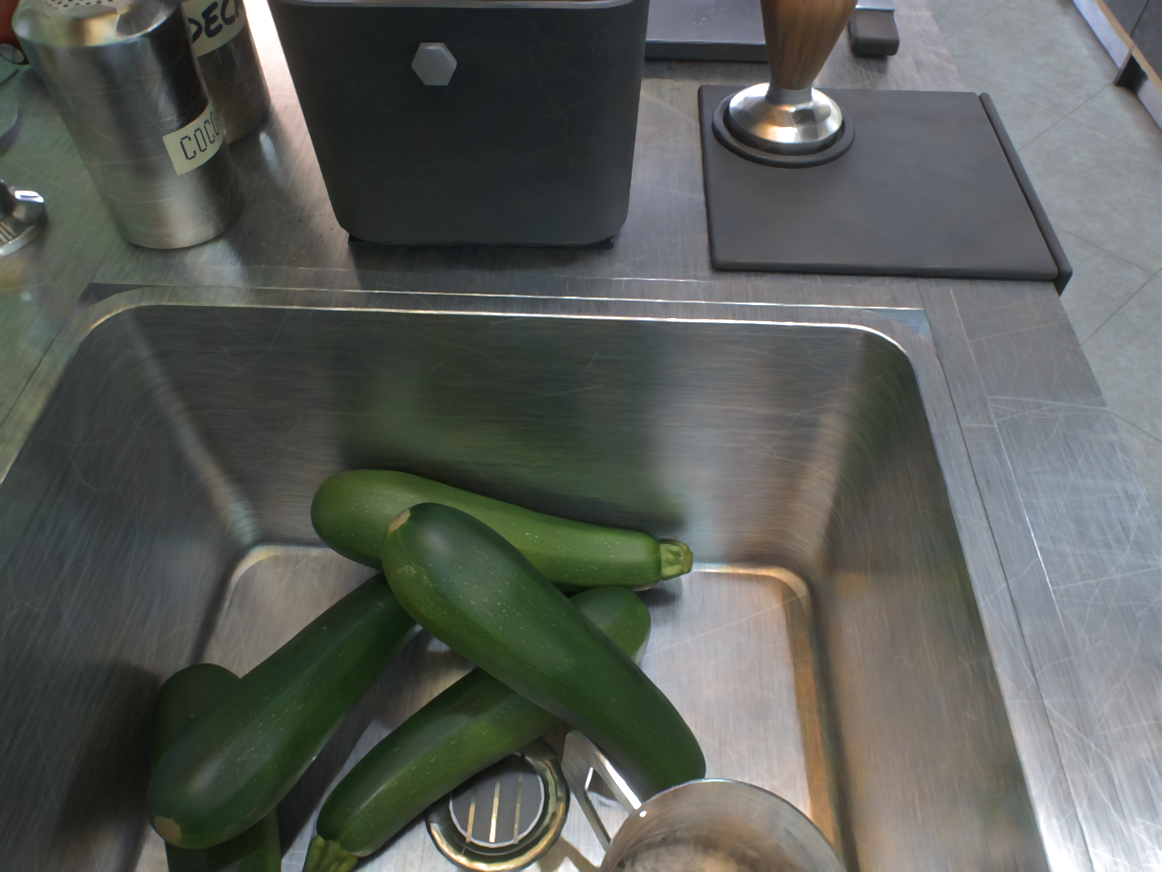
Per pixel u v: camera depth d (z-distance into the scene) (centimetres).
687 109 46.8
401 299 37.0
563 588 46.1
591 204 36.7
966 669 28.7
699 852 40.5
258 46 50.9
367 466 45.1
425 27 30.7
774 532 48.2
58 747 34.8
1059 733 25.3
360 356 38.8
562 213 37.0
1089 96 210.2
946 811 29.9
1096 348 156.1
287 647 39.7
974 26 232.3
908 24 53.0
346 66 31.9
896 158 42.9
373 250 39.2
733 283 37.7
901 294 37.3
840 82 48.6
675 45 49.2
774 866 36.6
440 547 35.4
